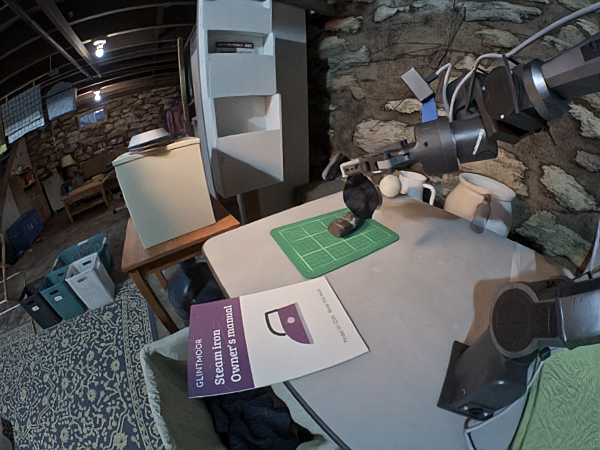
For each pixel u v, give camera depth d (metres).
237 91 0.622
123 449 0.355
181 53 1.232
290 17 0.741
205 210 0.547
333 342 0.228
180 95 3.989
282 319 0.261
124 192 0.389
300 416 0.272
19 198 1.603
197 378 0.183
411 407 0.148
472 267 0.319
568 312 0.051
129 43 1.192
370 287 0.307
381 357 0.207
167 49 1.713
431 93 0.186
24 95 0.475
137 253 0.454
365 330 0.242
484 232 0.418
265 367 0.202
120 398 0.567
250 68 0.604
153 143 0.388
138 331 0.933
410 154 0.226
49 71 0.718
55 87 0.672
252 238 0.436
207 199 0.538
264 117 0.801
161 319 0.528
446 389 0.152
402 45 0.656
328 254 0.379
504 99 0.110
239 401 0.425
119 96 3.074
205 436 0.283
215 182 0.785
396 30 0.631
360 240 0.413
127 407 0.541
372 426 0.139
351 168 0.305
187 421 0.268
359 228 0.453
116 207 2.646
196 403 0.359
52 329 0.740
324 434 0.238
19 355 0.417
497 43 0.347
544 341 0.064
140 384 0.666
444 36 0.494
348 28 0.791
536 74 0.066
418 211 0.524
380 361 0.202
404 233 0.433
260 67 0.622
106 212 2.505
